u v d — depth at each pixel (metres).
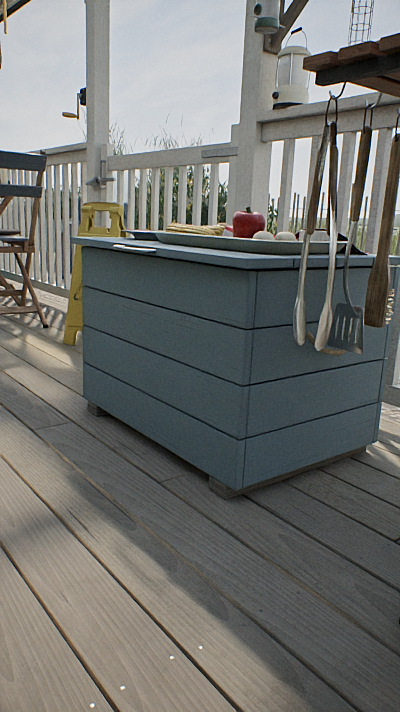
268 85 1.887
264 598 0.891
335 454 1.356
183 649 0.785
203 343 1.190
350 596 0.905
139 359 1.411
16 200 3.874
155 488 1.235
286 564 0.982
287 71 1.752
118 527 1.074
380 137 1.555
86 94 2.802
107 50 2.735
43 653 0.759
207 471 1.233
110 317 1.508
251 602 0.881
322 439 1.310
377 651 0.791
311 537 1.079
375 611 0.873
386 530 1.108
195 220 2.269
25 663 0.741
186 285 1.214
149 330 1.357
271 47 1.835
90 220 2.495
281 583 0.930
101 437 1.501
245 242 1.184
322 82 0.849
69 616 0.832
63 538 1.030
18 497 1.169
